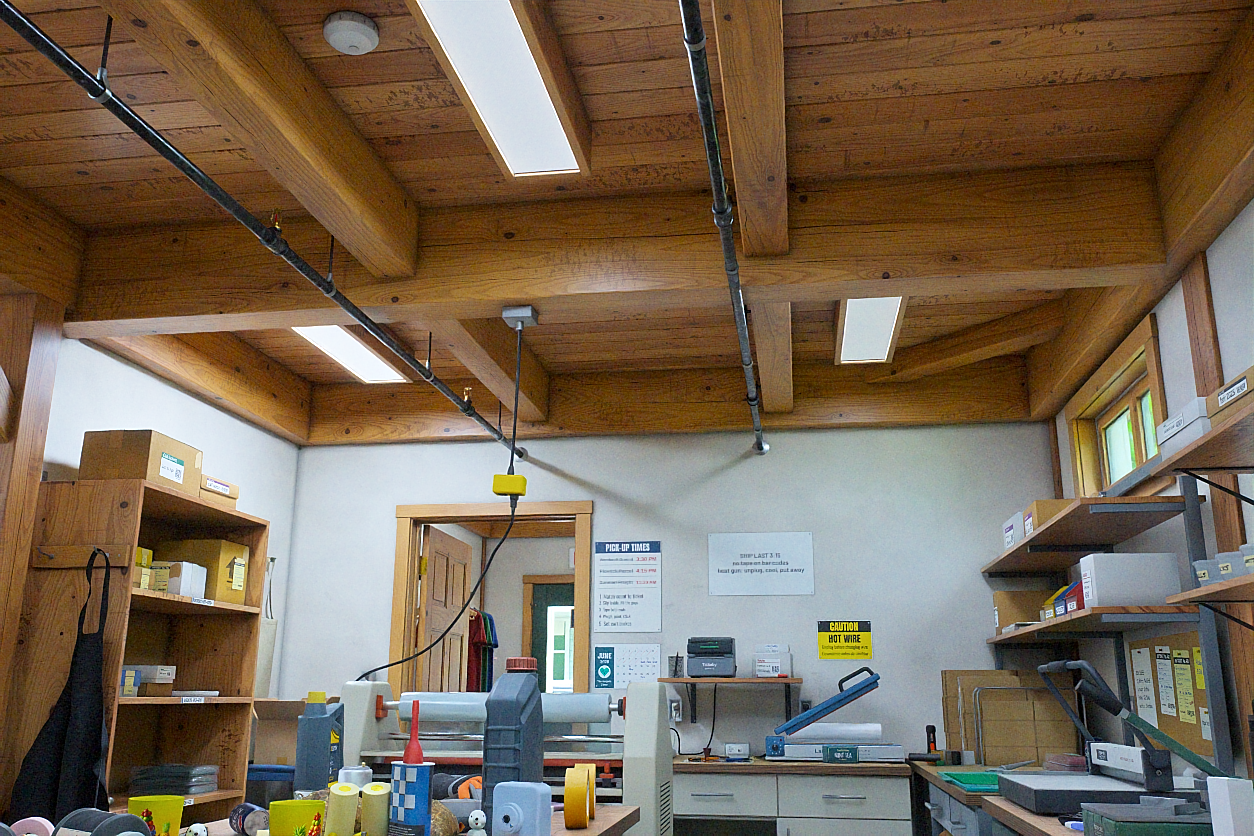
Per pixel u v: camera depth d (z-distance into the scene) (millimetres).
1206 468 2742
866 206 3319
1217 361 3035
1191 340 3209
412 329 4750
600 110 2965
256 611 4283
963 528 4985
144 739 4158
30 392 3448
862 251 3284
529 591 8723
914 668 4864
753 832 4751
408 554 5370
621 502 5274
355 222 3106
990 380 5048
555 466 5374
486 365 4447
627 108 2954
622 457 5331
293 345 4976
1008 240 3220
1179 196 3011
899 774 4141
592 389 5350
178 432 4517
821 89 2857
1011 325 4513
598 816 2558
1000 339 4548
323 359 5182
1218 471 2789
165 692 3836
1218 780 1724
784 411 5139
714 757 4447
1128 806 1947
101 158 3246
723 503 5192
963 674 4615
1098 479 4512
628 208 3445
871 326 4255
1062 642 4679
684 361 5182
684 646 5051
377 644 5288
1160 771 2387
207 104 2488
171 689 3875
